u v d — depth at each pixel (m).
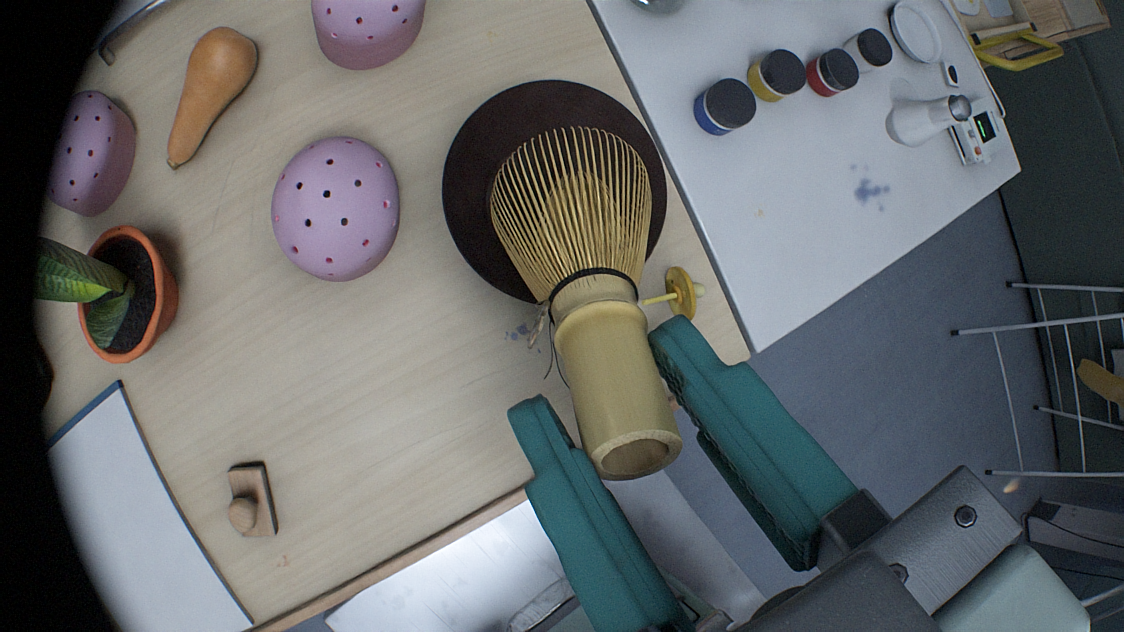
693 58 0.541
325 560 0.391
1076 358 1.857
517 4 0.467
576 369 0.155
